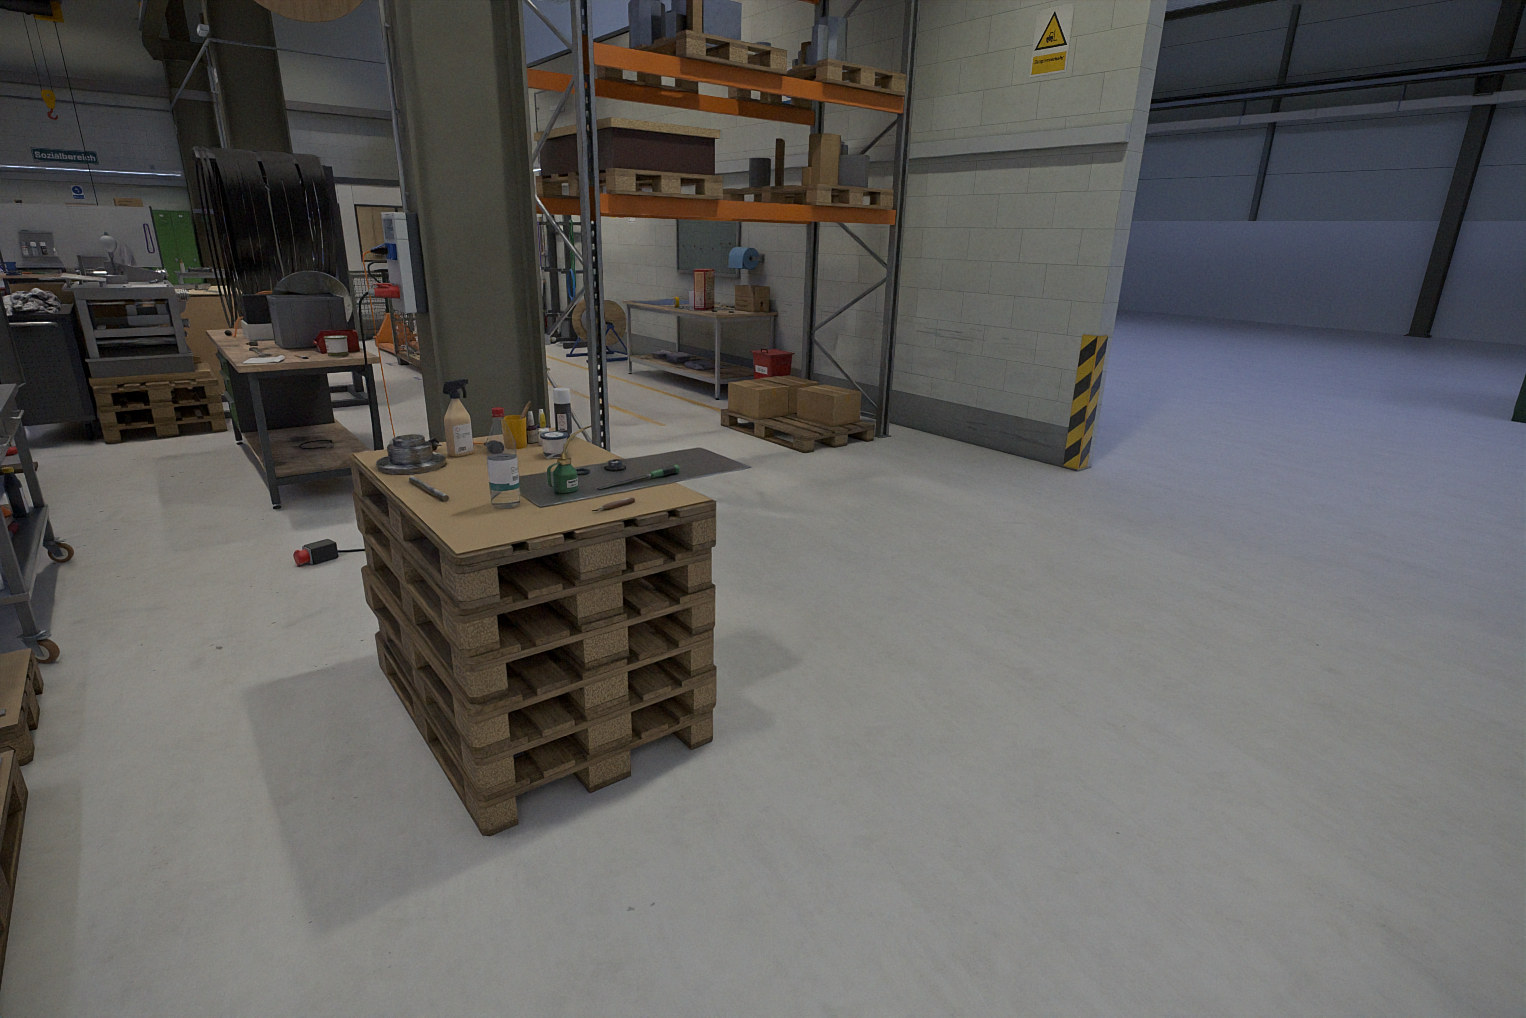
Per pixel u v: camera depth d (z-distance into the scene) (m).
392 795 2.427
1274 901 2.113
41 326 5.852
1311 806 2.477
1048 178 5.820
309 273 5.362
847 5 7.008
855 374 7.772
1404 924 2.051
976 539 4.633
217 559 4.100
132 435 6.433
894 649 3.365
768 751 2.678
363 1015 1.748
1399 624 3.704
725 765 2.602
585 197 4.775
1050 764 2.647
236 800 2.390
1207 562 4.378
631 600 2.439
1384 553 4.572
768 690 3.038
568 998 1.798
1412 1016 1.804
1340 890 2.155
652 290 10.478
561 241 12.343
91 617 3.469
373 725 2.765
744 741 2.728
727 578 4.022
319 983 1.819
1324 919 2.060
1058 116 5.674
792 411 7.132
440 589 2.146
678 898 2.076
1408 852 2.297
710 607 2.553
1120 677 3.190
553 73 5.463
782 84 5.405
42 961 1.856
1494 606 3.918
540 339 4.848
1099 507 5.251
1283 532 4.871
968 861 2.224
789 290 8.316
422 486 2.471
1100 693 3.073
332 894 2.062
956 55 6.237
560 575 2.306
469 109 4.387
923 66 6.498
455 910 2.023
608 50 4.630
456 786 2.440
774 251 8.392
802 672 3.170
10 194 13.954
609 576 2.293
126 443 6.197
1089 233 5.651
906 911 2.053
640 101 5.893
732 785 2.508
